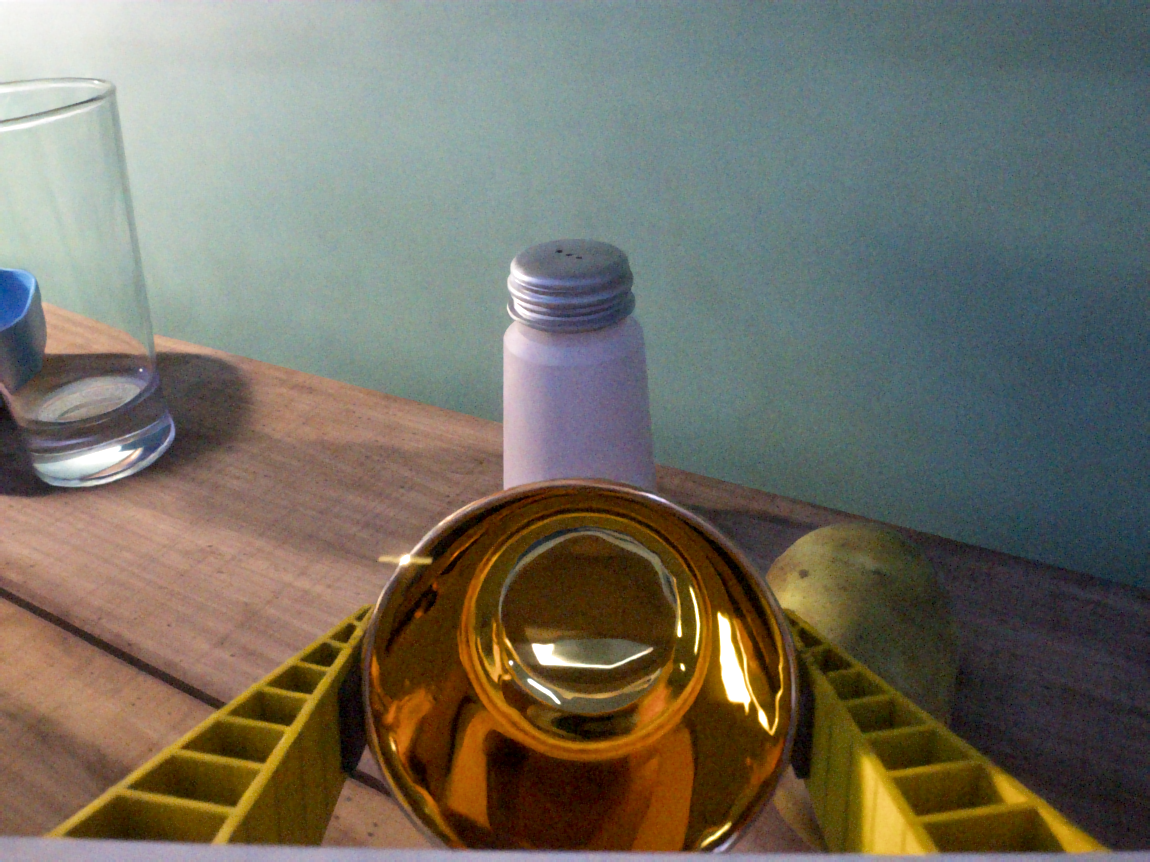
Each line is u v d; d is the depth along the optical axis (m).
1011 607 0.297
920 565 0.250
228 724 0.118
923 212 0.304
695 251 0.353
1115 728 0.253
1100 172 0.273
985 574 0.311
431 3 0.357
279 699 0.127
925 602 0.240
